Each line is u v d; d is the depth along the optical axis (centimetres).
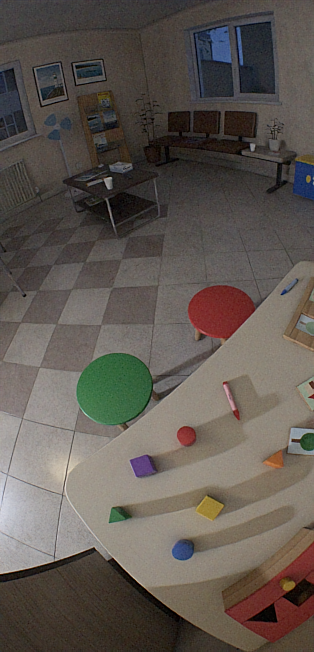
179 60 262.7
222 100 260.6
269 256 157.7
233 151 241.2
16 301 151.1
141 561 20.3
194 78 279.4
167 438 40.1
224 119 269.6
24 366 109.5
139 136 376.7
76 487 32.0
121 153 364.7
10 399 93.7
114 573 31.5
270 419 40.0
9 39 156.1
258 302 128.2
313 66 157.0
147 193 269.7
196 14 193.6
